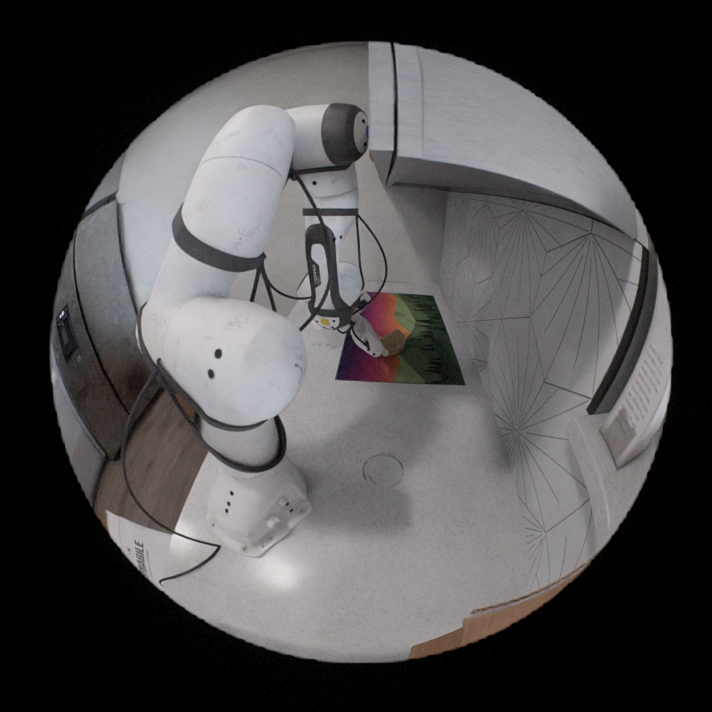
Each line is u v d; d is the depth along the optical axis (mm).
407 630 216
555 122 101
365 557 344
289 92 770
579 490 239
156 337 211
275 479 358
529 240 433
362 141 268
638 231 129
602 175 116
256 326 194
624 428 182
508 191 504
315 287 529
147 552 469
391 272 1336
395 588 292
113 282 1175
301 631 209
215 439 260
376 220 1185
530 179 152
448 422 594
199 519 364
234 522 319
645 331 178
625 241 165
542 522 302
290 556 337
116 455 1181
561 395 339
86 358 964
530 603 91
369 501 436
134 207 1087
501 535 350
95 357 1060
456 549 343
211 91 647
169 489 1174
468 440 547
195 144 904
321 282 515
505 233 542
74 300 780
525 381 466
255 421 234
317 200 414
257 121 177
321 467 497
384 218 1175
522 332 489
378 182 1072
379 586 297
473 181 484
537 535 300
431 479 472
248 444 287
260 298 1477
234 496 332
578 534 195
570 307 321
